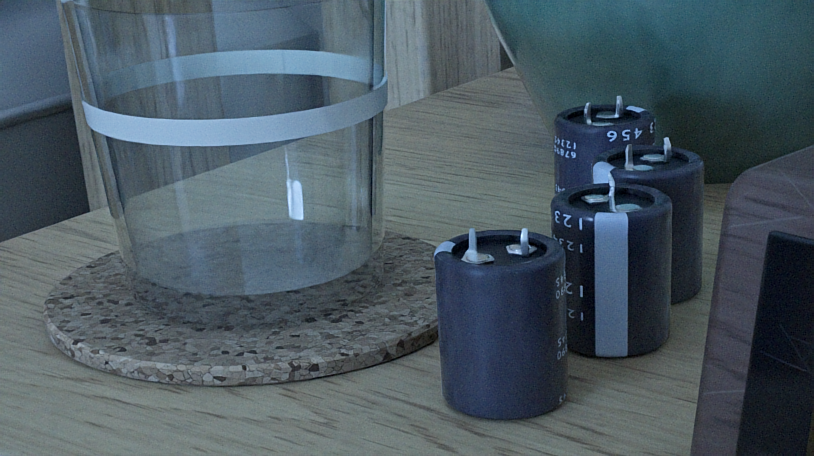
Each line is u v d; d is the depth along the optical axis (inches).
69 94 23.41
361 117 13.75
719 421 10.83
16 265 16.69
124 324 14.45
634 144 15.85
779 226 10.20
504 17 18.26
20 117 22.72
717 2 16.50
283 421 12.85
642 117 16.05
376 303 14.68
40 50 23.58
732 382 10.69
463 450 12.24
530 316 12.26
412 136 20.82
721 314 10.65
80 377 13.86
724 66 17.01
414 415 12.86
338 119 13.52
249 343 13.91
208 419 12.95
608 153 14.87
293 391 13.40
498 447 12.26
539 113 19.50
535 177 18.88
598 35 17.21
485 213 17.67
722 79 17.15
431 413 12.88
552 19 17.49
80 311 14.80
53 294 15.26
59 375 13.92
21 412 13.23
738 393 10.68
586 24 17.18
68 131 23.64
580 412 12.78
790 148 18.07
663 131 17.88
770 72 17.08
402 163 19.66
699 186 14.49
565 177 16.17
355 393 13.31
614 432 12.42
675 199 14.33
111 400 13.38
